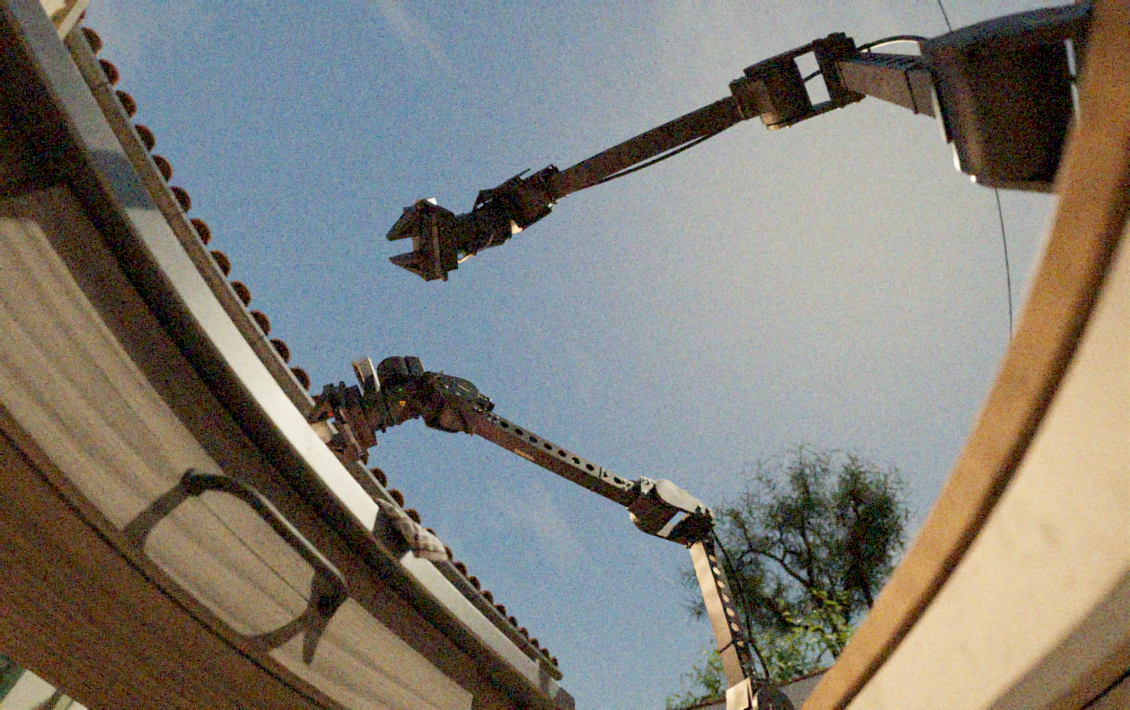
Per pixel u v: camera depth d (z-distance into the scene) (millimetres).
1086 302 72
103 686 313
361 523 343
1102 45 58
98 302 210
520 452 796
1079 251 72
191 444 248
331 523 341
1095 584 67
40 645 283
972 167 207
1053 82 155
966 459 108
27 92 177
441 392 731
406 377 739
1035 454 86
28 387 162
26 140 189
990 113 179
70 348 188
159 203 1942
